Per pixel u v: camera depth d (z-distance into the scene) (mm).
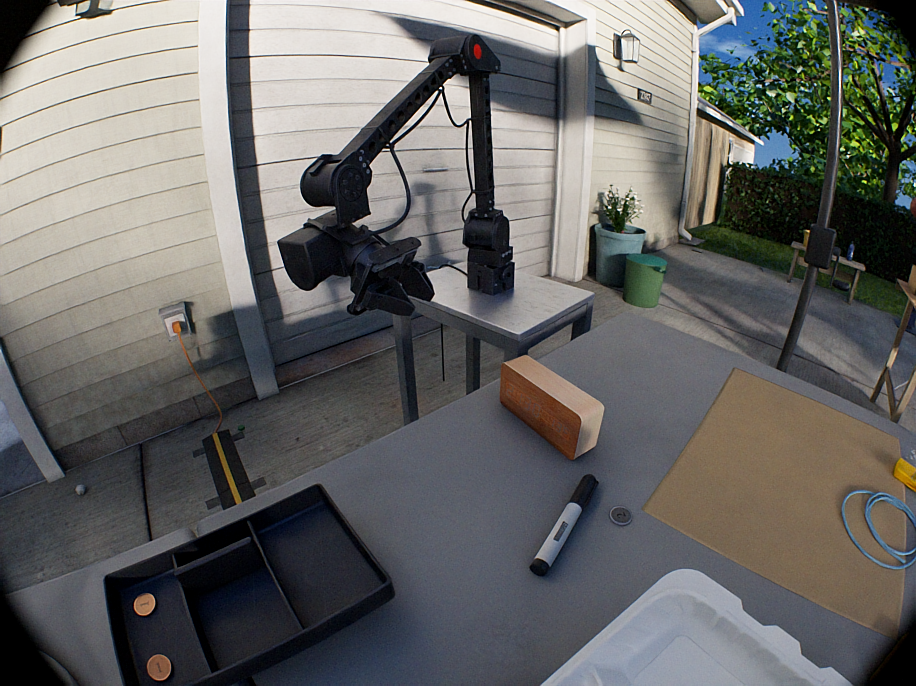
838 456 404
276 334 1988
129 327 1281
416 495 414
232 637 219
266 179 1673
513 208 2843
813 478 381
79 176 950
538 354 2177
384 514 389
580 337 749
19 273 873
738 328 2464
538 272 3302
